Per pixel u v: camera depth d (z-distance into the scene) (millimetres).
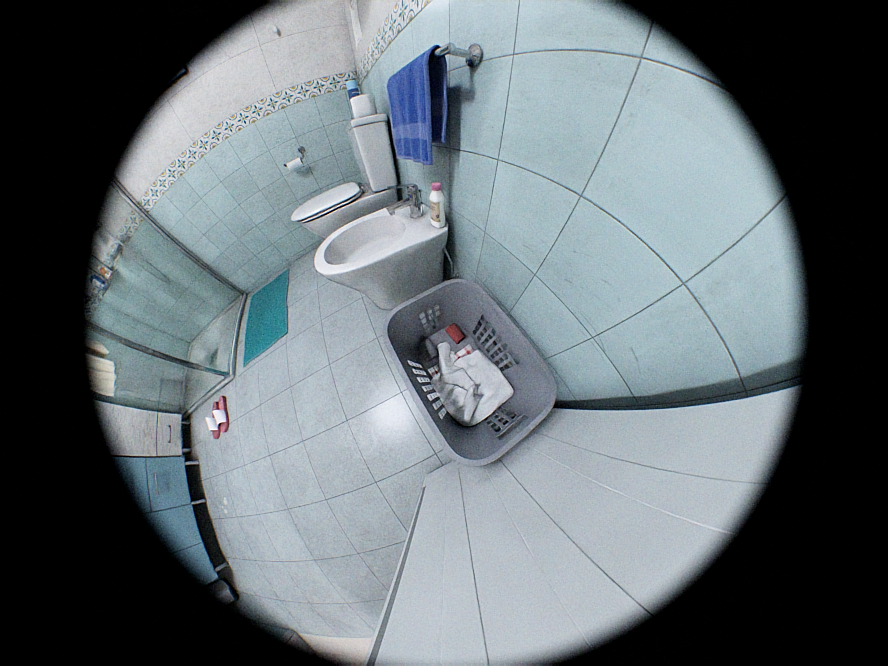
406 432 558
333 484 423
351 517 357
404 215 576
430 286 823
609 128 79
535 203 248
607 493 90
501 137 207
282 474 399
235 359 650
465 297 618
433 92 183
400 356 468
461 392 573
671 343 124
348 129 461
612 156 100
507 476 252
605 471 119
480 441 402
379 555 274
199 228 370
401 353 498
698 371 85
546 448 263
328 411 579
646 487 58
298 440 497
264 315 823
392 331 512
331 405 593
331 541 275
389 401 616
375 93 368
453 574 77
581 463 163
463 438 424
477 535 136
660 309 131
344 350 721
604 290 211
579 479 139
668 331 126
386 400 618
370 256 458
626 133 68
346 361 695
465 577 69
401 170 652
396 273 570
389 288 647
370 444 527
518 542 97
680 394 112
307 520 308
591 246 199
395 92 213
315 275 983
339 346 731
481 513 182
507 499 187
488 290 578
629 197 113
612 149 94
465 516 190
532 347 448
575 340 318
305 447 487
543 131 147
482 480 286
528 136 170
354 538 305
